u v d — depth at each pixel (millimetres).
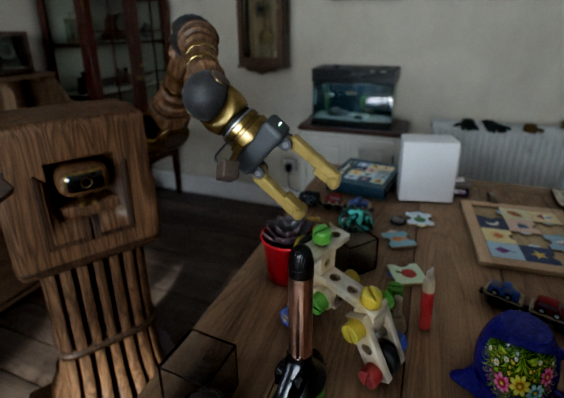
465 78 2141
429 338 643
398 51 2227
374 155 2123
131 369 1045
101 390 1018
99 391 1016
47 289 888
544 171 2026
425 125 2297
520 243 913
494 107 2131
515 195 1186
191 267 2113
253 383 565
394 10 2168
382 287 774
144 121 989
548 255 852
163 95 897
